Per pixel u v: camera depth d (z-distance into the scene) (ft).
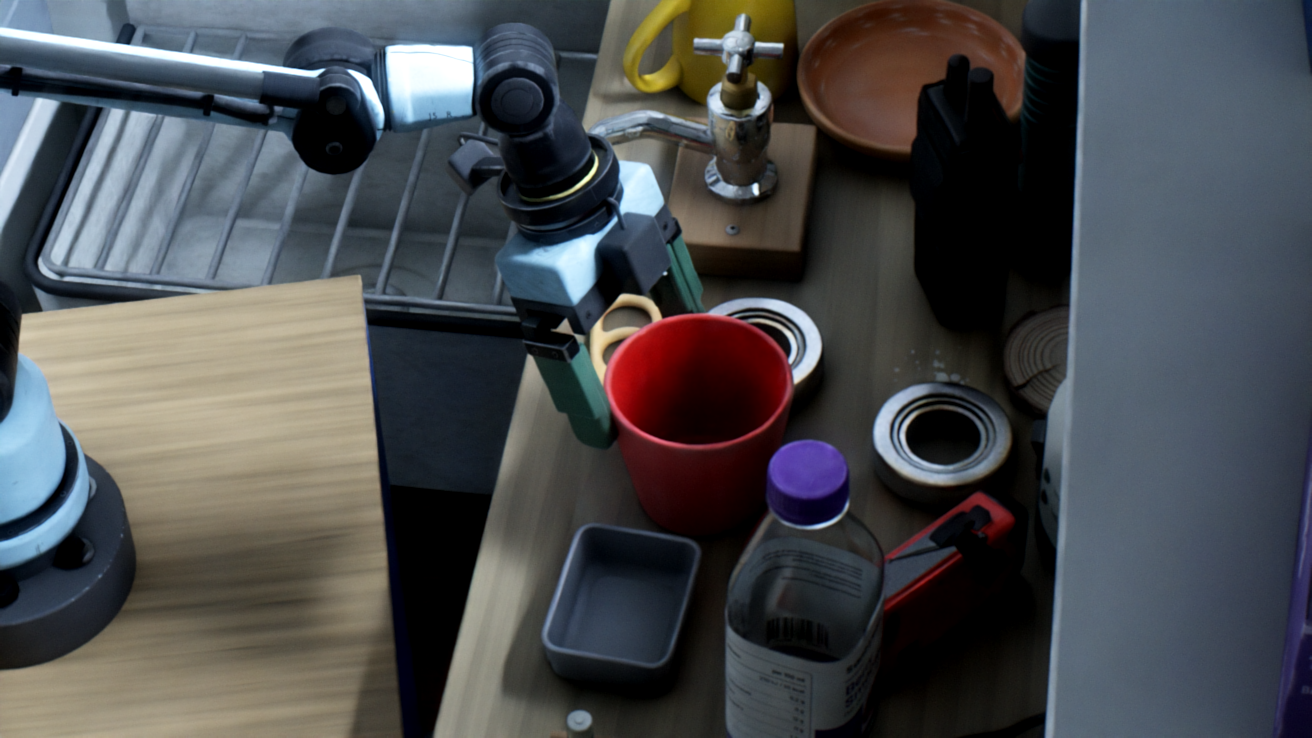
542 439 5.497
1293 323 2.353
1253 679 2.073
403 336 7.027
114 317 6.418
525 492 5.396
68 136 8.235
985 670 4.892
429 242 8.201
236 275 8.210
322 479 5.941
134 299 7.185
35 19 7.942
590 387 5.065
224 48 8.022
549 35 7.697
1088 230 2.481
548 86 4.859
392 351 7.082
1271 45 2.634
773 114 6.137
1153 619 2.135
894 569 4.862
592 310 5.006
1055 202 5.543
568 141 4.936
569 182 4.964
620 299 5.728
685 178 5.878
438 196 8.121
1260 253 2.424
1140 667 2.102
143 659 5.627
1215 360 2.335
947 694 4.866
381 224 8.244
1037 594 5.005
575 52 7.626
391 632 5.590
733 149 5.714
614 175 4.977
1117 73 2.637
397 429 7.315
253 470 5.990
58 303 7.297
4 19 7.736
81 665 5.637
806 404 5.461
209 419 6.126
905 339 5.555
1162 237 2.459
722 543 5.221
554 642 5.027
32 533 5.511
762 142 5.713
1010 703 4.827
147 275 7.185
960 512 4.740
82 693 5.580
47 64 4.709
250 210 8.354
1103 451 2.278
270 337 6.296
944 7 6.198
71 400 6.231
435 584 8.864
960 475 5.152
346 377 6.165
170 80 4.724
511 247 5.046
